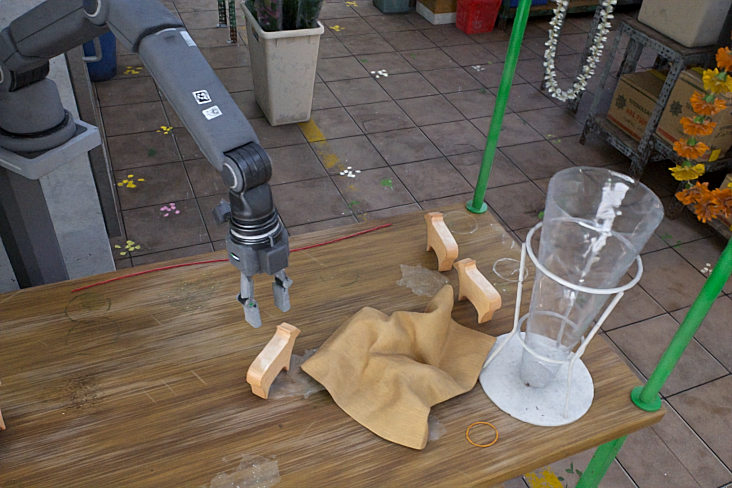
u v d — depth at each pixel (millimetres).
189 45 792
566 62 4071
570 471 1803
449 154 3088
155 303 1098
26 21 905
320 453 901
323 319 1100
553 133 3332
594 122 3154
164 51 773
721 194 855
